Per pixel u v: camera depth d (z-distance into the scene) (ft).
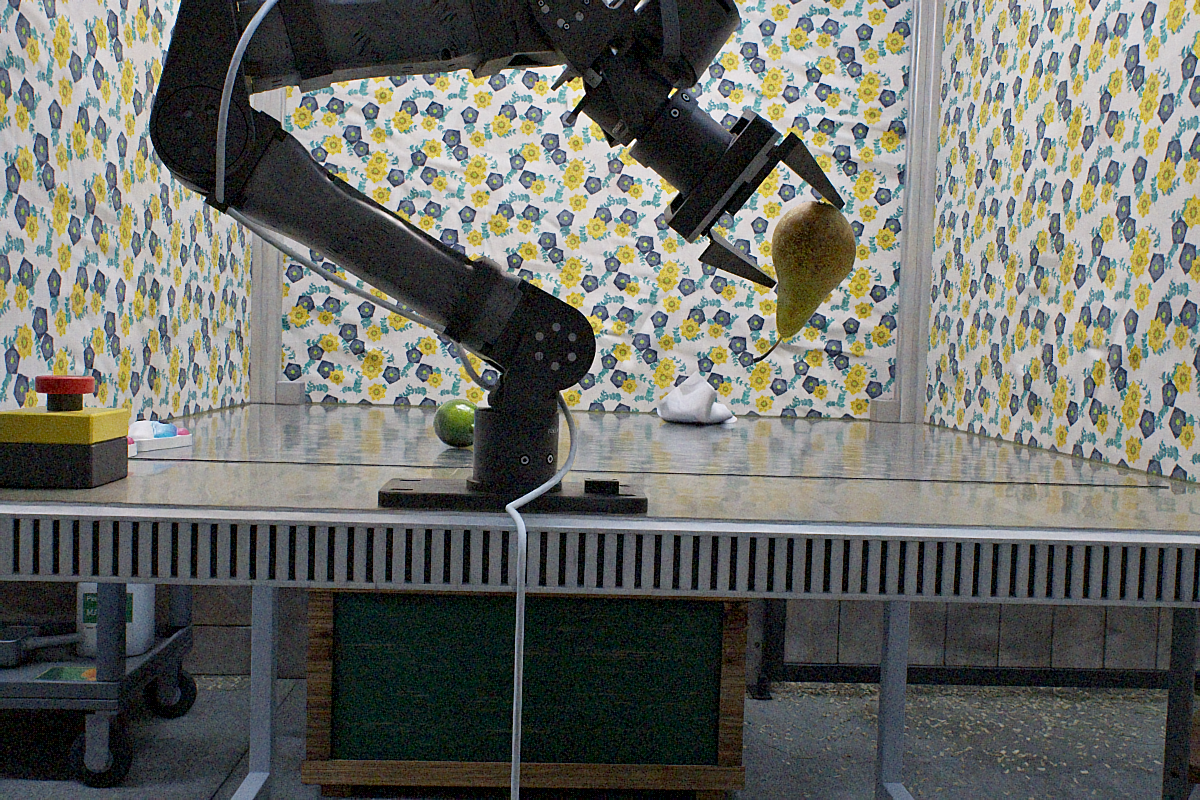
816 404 5.921
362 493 2.619
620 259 5.837
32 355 3.284
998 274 4.903
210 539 2.285
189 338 4.701
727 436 4.545
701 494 2.794
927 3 5.698
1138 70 3.768
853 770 7.882
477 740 7.150
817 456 3.831
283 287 5.776
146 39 4.110
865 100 5.842
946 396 5.501
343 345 5.805
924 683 9.537
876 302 5.904
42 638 7.762
